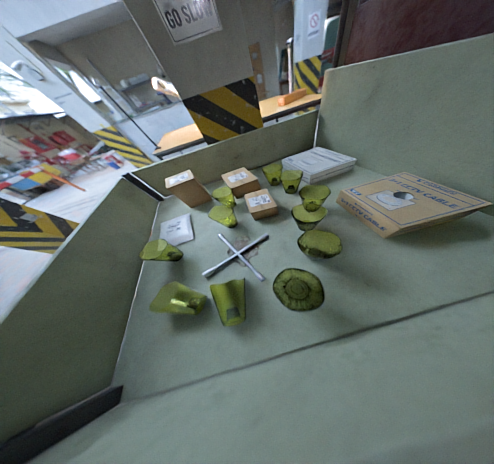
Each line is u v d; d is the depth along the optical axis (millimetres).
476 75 386
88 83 3243
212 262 629
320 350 334
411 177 575
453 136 476
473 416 122
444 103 458
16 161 4674
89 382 378
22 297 353
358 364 240
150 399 353
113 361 440
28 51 1907
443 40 423
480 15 360
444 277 406
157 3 525
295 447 141
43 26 1802
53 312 384
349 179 798
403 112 558
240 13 589
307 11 2224
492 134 410
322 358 295
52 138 6076
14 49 1864
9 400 280
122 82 3199
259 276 513
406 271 437
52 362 344
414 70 479
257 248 624
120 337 485
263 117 1205
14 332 320
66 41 2742
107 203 710
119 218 728
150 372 414
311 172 798
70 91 2280
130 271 637
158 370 413
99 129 2759
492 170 441
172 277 624
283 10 4528
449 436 116
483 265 404
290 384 243
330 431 146
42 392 314
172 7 539
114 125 2853
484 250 427
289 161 951
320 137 1035
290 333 400
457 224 497
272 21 3182
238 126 950
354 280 453
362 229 569
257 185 881
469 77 397
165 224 871
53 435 283
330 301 430
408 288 408
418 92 496
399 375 191
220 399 262
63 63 2785
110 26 2740
